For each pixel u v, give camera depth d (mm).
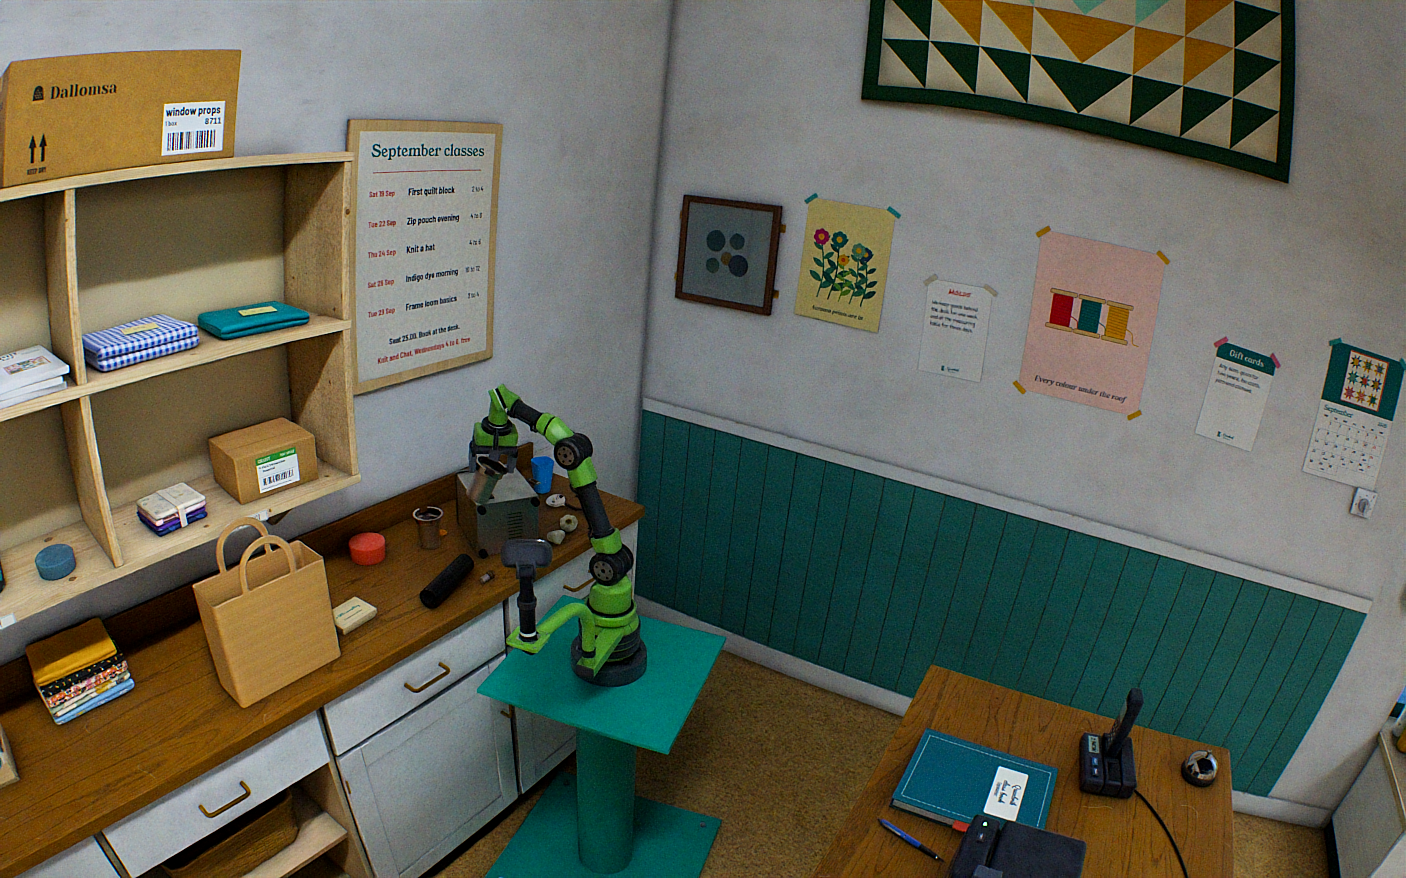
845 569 2677
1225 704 2019
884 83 2132
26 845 676
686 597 3087
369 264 1671
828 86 2259
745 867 1979
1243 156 1609
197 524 1202
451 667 1647
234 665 1151
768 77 2351
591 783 1758
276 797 1417
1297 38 1429
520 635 1241
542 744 2084
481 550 1851
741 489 2816
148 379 1221
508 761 1935
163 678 1187
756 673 2924
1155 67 1692
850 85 2222
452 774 1730
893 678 2686
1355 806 1643
